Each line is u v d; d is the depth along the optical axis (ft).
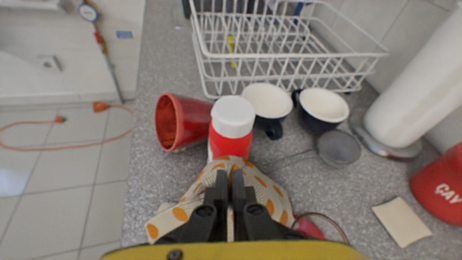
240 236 0.359
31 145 4.339
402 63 1.622
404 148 1.367
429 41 1.059
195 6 3.496
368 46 1.890
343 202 1.105
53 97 5.024
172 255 0.227
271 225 0.313
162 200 0.992
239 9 3.688
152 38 1.945
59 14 3.887
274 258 0.224
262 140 1.312
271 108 1.423
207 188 0.452
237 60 1.758
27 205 3.609
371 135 1.403
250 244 0.248
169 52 1.827
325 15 2.381
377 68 1.825
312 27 2.608
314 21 2.574
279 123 1.179
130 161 1.102
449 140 1.387
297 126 1.432
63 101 5.160
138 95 1.432
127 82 5.214
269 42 2.056
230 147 0.746
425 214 1.121
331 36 2.321
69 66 4.607
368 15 1.864
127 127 4.949
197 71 1.697
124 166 4.295
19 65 4.377
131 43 4.547
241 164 0.714
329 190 1.141
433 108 1.114
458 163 0.983
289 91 1.679
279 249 0.239
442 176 1.049
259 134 1.341
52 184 3.882
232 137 0.730
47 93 4.952
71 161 4.219
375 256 0.951
